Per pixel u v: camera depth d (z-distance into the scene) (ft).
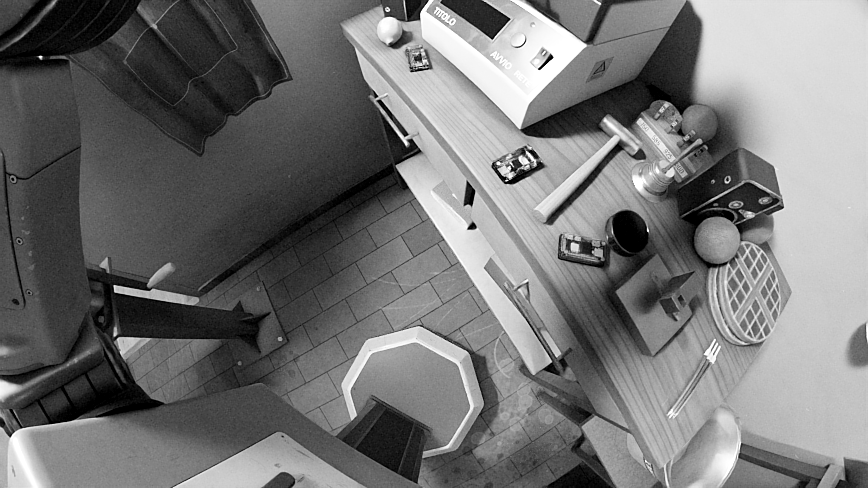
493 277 3.218
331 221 4.456
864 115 0.388
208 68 1.451
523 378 3.724
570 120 1.414
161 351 4.005
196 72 1.413
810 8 0.387
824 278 0.849
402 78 1.539
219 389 3.818
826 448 0.828
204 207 2.829
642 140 1.371
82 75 0.957
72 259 0.317
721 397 0.980
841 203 0.649
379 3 1.967
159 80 1.248
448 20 1.290
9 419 0.185
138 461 0.287
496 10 1.115
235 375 3.878
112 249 2.235
